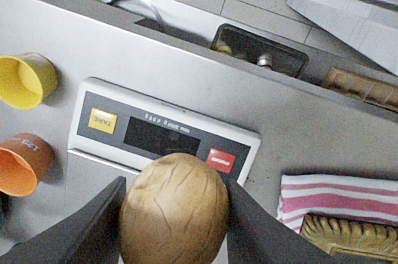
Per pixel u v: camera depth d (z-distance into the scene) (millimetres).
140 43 270
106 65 286
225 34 893
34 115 332
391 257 304
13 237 459
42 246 59
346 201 306
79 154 292
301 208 316
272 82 268
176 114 278
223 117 294
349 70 889
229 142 281
